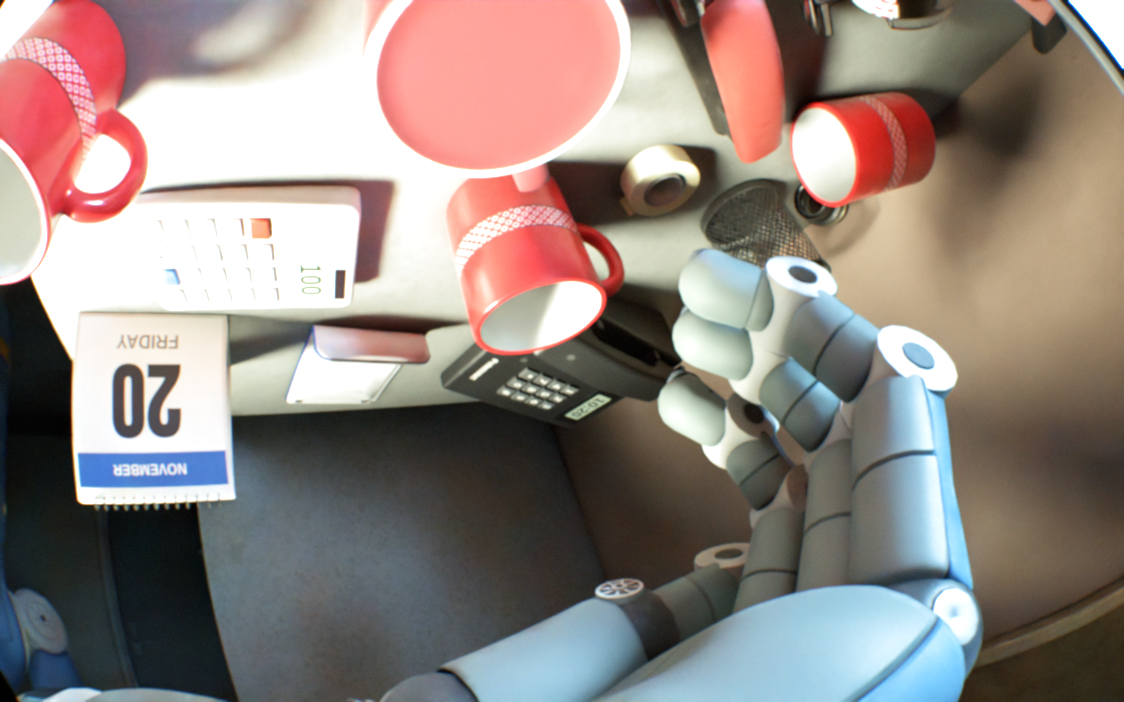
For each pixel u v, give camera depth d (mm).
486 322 282
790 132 322
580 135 147
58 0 52
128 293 212
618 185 322
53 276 159
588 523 791
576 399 542
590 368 426
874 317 429
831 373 117
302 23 144
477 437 760
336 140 206
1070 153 242
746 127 230
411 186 256
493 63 113
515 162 149
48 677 156
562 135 146
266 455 538
